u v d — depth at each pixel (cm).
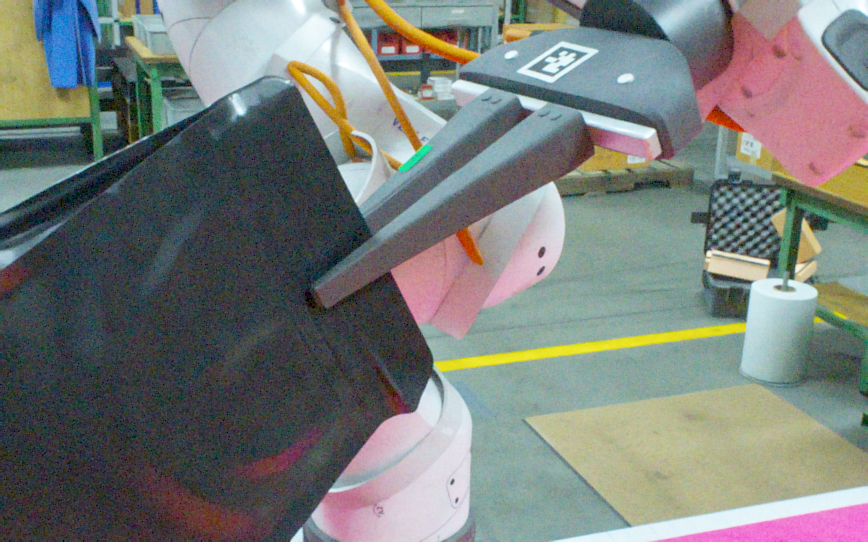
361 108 70.7
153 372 32.2
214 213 34.2
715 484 292.5
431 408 68.7
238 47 71.8
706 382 356.8
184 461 32.9
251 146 35.5
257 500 35.0
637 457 306.0
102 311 30.9
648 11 40.0
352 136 66.7
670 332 398.2
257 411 35.2
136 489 31.9
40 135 705.9
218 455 33.9
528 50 43.5
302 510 36.5
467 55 49.1
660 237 513.5
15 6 507.1
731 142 727.3
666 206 567.3
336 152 68.8
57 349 30.1
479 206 38.1
